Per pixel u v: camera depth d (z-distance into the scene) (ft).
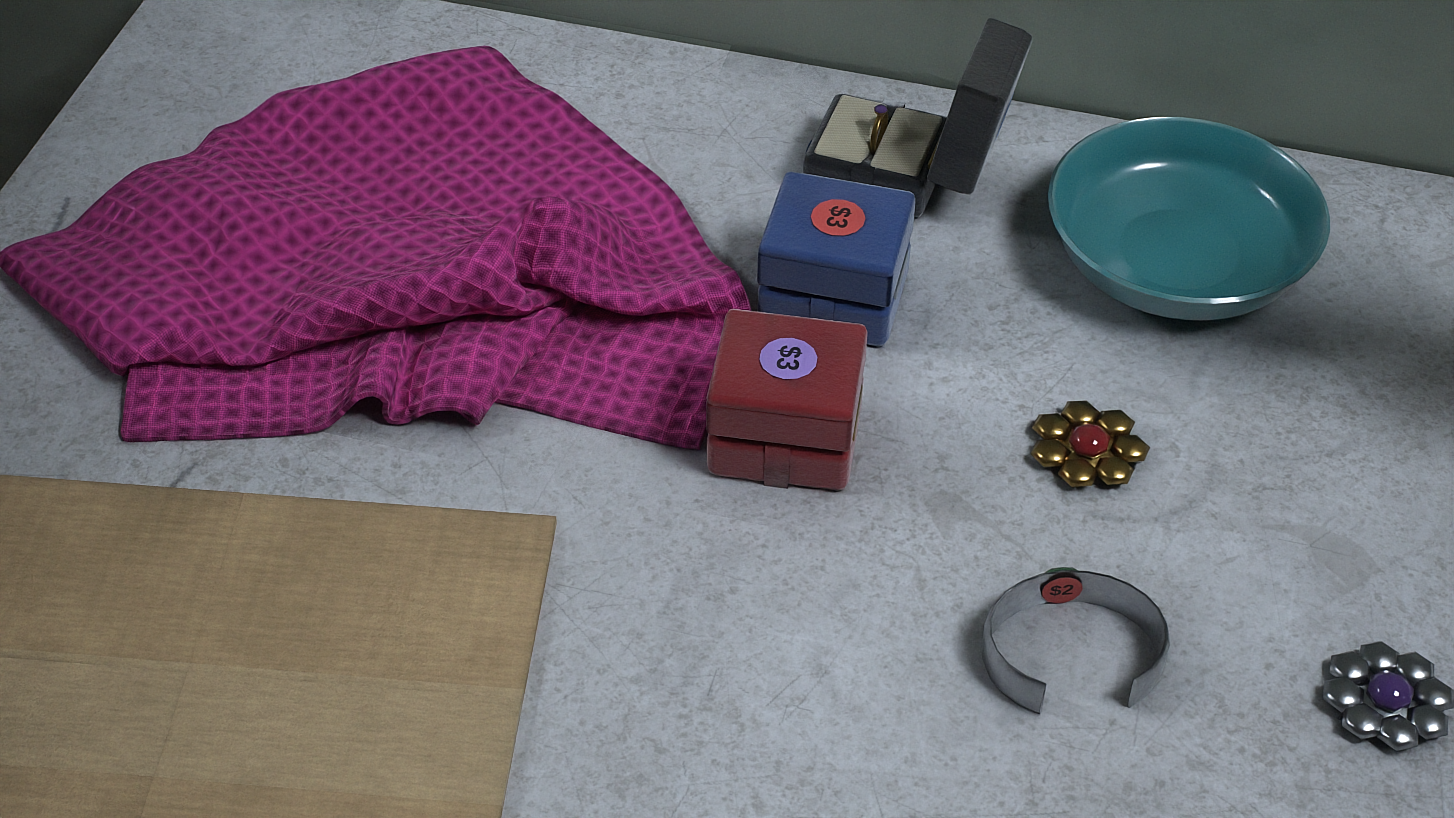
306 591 2.613
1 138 3.956
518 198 3.104
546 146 3.183
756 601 2.629
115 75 3.301
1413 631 2.608
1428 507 2.741
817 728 2.504
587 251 2.917
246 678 2.525
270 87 3.285
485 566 2.641
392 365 2.821
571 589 2.638
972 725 2.509
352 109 3.189
